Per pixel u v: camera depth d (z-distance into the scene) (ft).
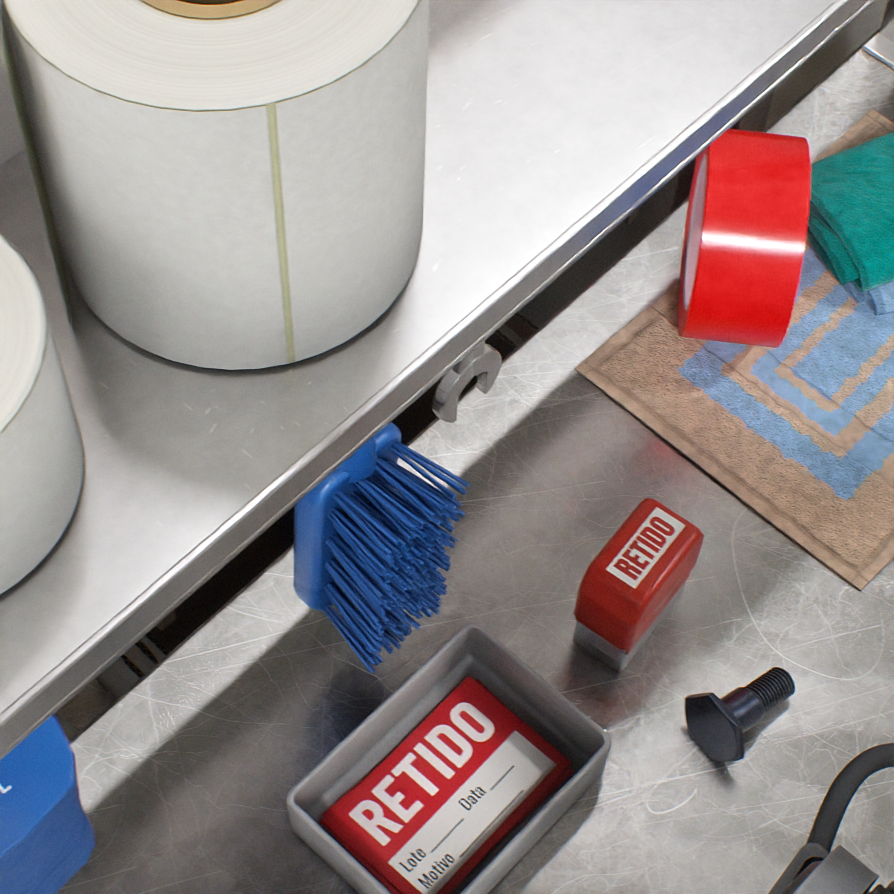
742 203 2.910
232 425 1.537
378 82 1.340
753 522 3.012
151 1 1.327
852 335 3.212
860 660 2.883
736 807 2.747
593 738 2.712
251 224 1.393
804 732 2.815
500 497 3.025
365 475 2.363
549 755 2.761
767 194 2.914
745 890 2.679
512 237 1.652
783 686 2.800
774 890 1.329
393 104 1.383
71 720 5.037
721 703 2.717
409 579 2.465
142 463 1.515
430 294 1.615
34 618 1.436
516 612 2.912
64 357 1.569
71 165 1.397
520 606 2.918
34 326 1.340
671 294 3.248
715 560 2.972
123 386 1.555
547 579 2.946
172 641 4.506
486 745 2.767
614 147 1.712
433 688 2.821
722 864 2.699
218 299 1.472
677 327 3.211
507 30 1.789
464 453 3.069
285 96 1.287
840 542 2.989
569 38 1.786
